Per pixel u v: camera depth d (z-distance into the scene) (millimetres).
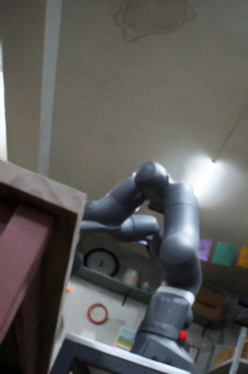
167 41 2734
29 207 701
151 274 5103
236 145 3254
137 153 3723
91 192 4454
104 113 3467
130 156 3786
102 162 3990
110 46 2917
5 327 636
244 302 5124
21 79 3117
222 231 4218
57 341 4589
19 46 2864
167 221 1457
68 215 690
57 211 692
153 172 1531
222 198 3814
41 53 2852
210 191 3794
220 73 2791
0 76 3520
